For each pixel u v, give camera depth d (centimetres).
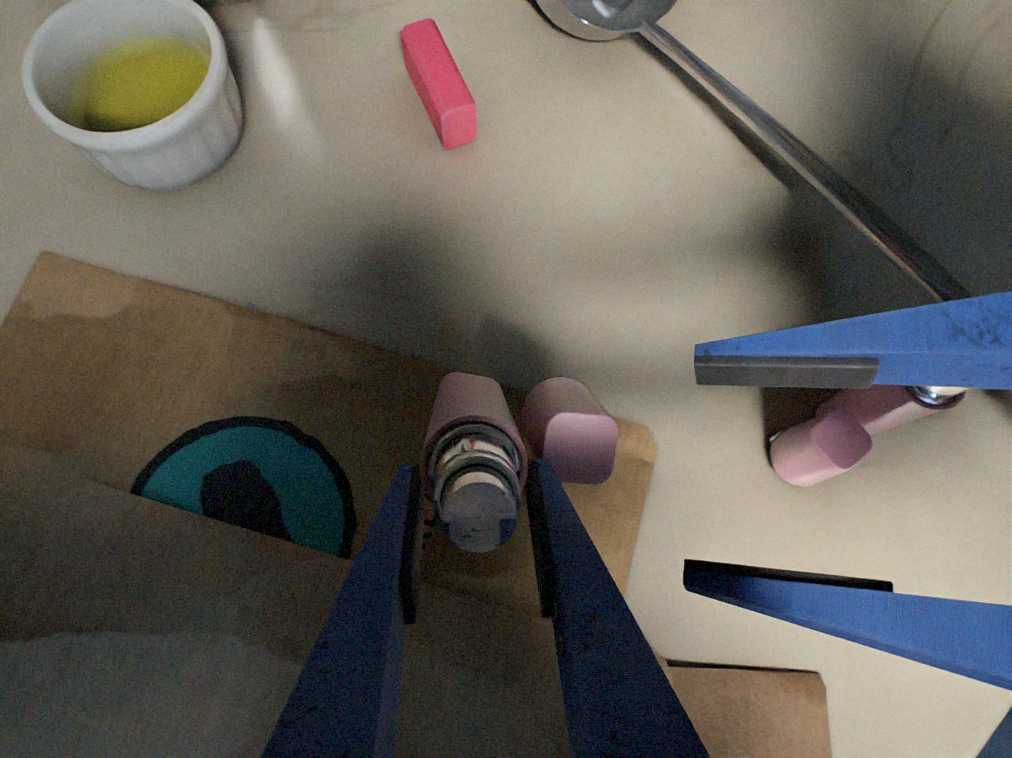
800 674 21.4
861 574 22.6
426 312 25.1
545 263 25.9
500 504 10.4
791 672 21.5
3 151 26.8
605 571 10.6
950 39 29.8
